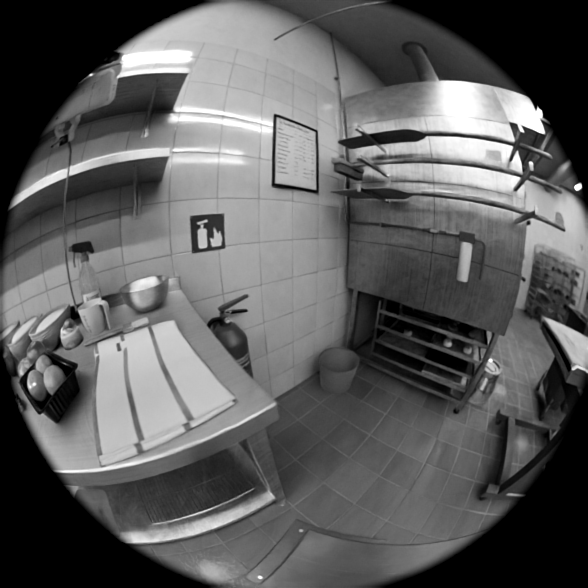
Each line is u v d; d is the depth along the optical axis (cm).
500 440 45.6
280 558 20.0
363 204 114.7
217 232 72.5
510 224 48.7
